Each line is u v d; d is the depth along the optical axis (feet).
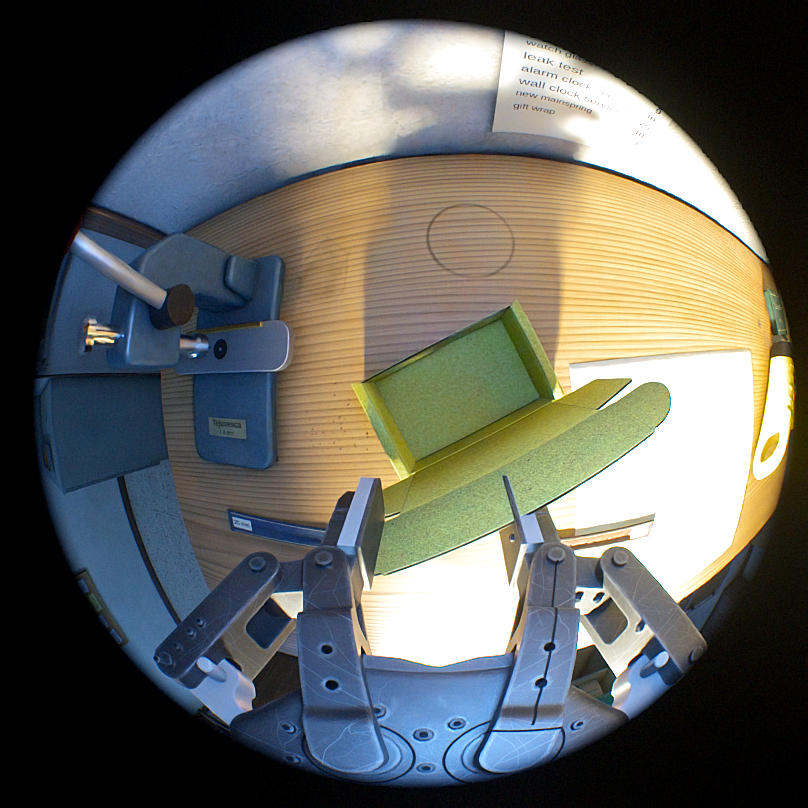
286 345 0.628
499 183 0.637
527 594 0.197
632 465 0.643
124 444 2.980
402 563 0.304
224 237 0.715
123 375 3.003
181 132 0.268
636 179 0.595
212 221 0.718
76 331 1.727
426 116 0.503
